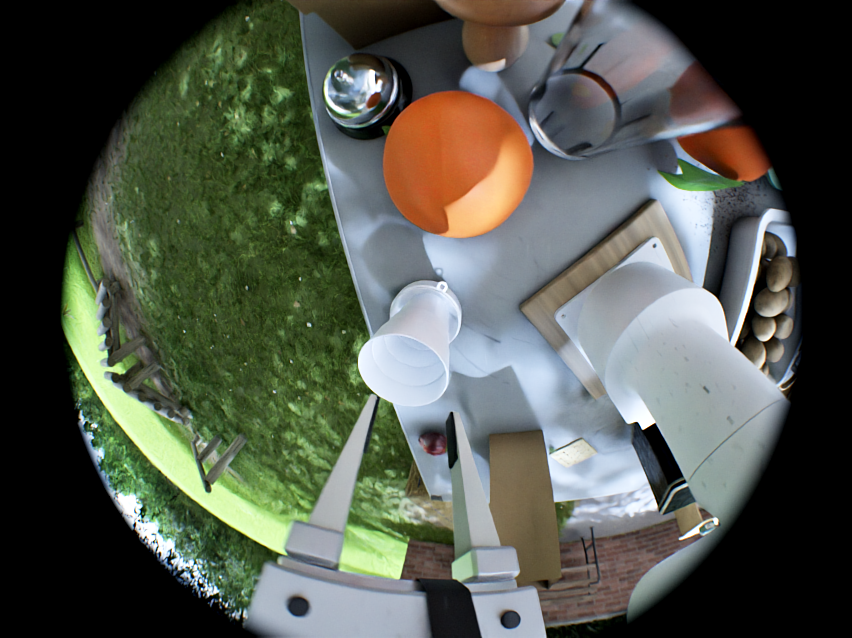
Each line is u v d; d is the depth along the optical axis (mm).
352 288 1079
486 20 74
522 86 158
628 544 1869
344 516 67
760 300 132
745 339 163
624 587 1397
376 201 226
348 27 123
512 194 128
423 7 116
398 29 141
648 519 1808
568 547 2152
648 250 183
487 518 79
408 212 147
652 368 135
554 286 222
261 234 1037
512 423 328
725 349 94
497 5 65
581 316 220
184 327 1542
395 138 120
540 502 234
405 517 2282
